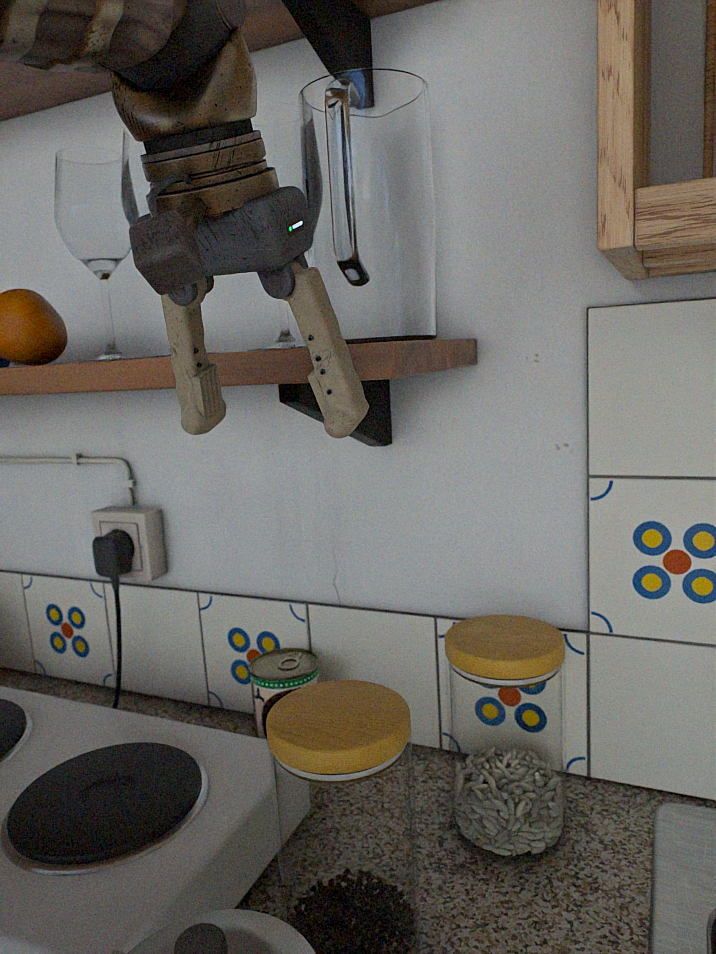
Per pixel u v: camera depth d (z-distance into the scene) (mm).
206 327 785
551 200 614
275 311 746
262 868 571
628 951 491
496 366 660
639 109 407
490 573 699
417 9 631
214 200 342
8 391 620
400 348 475
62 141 821
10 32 220
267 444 780
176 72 325
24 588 976
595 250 606
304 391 543
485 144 628
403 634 742
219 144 336
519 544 681
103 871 495
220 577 841
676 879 550
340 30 591
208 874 504
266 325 753
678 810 627
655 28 559
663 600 627
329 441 747
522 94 608
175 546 861
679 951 486
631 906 530
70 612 946
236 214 348
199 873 495
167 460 842
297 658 760
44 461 912
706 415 586
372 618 754
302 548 785
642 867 568
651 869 565
